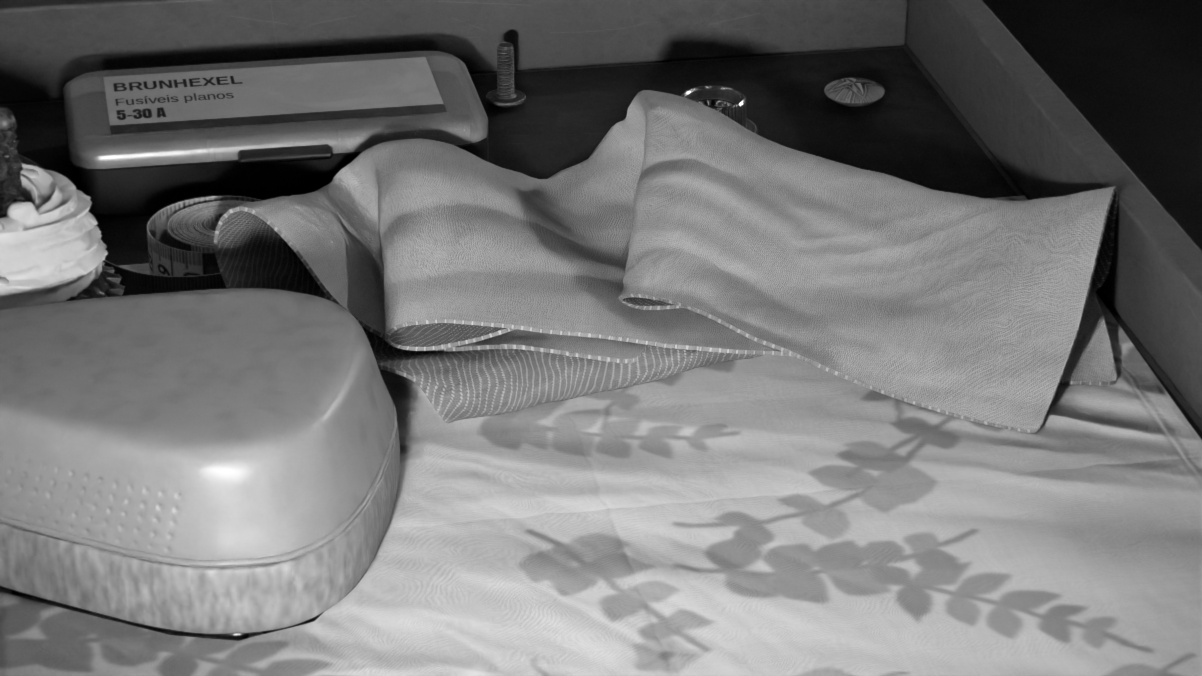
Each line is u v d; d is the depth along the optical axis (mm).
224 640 765
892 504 829
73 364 772
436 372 862
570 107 1083
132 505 739
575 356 874
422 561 800
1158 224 912
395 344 883
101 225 990
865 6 1130
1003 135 1034
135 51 1084
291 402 754
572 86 1101
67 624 771
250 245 911
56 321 793
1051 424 871
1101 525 820
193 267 923
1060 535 815
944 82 1096
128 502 739
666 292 897
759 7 1122
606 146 1018
